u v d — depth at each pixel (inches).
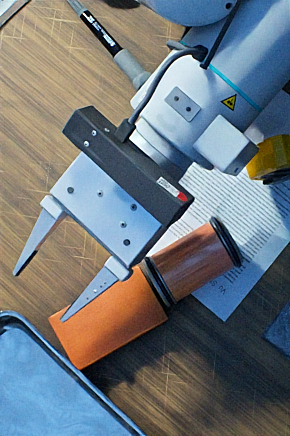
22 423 33.66
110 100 35.67
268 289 34.54
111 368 34.08
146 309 33.40
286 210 34.97
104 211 29.00
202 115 27.42
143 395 33.92
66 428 33.64
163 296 32.45
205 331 34.30
